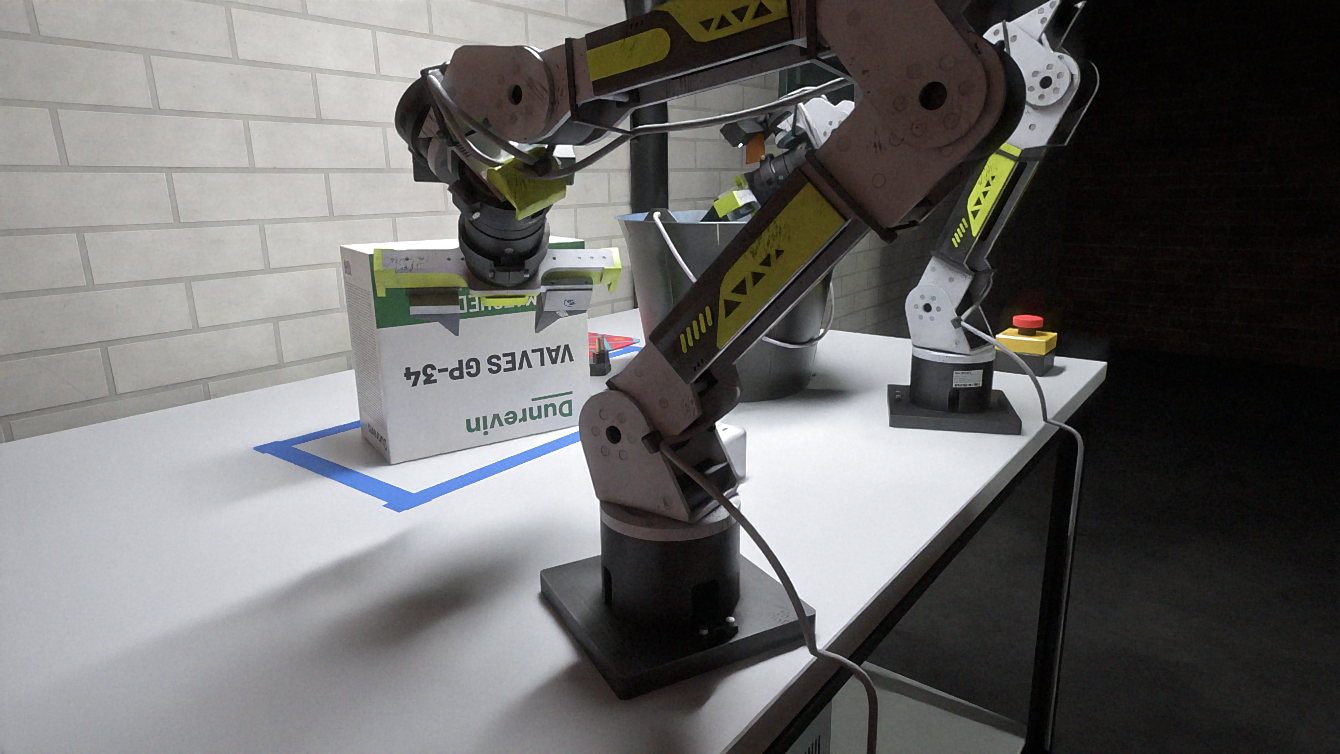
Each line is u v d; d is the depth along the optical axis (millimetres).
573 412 928
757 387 1015
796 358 1028
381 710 443
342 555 624
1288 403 4035
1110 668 1928
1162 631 2080
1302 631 2085
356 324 847
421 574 592
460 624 525
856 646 537
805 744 1037
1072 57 779
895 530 653
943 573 2375
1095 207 5262
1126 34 4977
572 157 616
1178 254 5036
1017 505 2849
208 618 540
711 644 472
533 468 801
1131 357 5037
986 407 927
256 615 542
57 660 498
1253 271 4827
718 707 441
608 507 504
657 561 478
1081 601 2221
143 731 433
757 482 757
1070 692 1841
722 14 389
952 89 341
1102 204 5234
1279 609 2185
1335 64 4439
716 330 432
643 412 473
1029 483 3047
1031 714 1354
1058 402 1006
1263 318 4844
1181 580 2333
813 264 452
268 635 518
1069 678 1890
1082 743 1681
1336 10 4397
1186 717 1762
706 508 489
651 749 410
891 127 357
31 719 446
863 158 372
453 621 529
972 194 861
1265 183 4712
